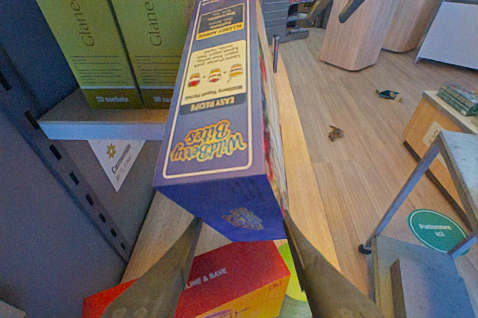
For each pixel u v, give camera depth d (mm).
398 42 3959
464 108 1578
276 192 141
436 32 3357
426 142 1855
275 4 4019
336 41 3426
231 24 186
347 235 1498
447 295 949
